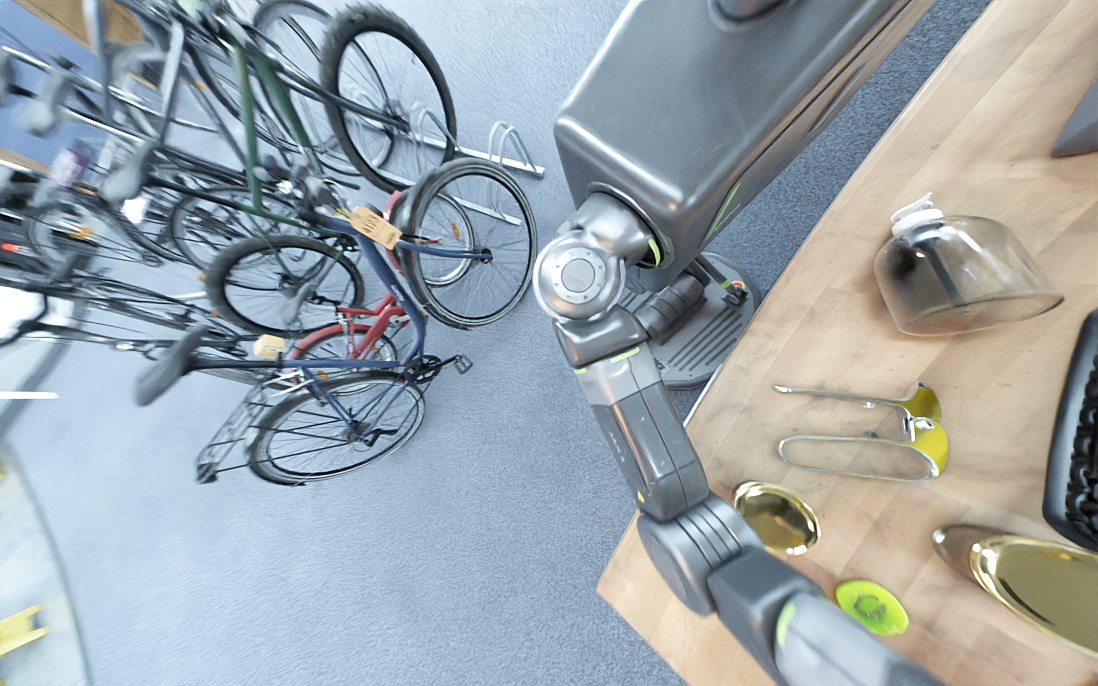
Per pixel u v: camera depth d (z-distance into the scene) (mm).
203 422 2700
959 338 433
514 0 1925
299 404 1240
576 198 379
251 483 2340
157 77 3715
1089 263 416
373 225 797
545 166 1693
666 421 323
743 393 504
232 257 1555
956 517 416
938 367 435
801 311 491
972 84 472
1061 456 398
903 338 449
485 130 1908
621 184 275
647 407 320
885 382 448
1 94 1737
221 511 2410
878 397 437
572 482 1387
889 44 315
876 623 425
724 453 503
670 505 321
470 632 1491
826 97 286
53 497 3278
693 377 1023
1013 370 417
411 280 1161
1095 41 447
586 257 298
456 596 1546
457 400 1718
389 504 1808
